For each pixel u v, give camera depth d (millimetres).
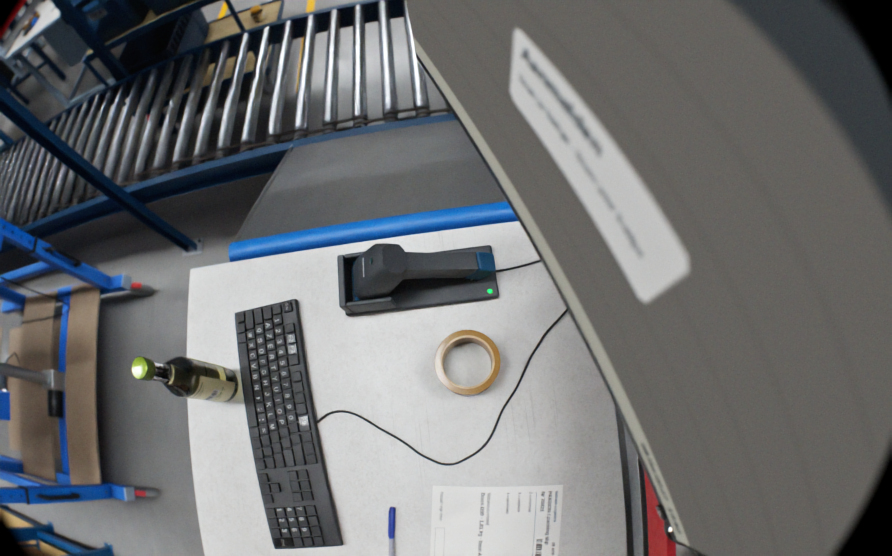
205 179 1426
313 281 776
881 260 62
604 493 616
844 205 70
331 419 697
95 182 1207
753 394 135
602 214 216
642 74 132
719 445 172
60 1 1029
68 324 1557
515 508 624
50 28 1539
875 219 61
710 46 94
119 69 1531
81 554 1191
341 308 699
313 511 630
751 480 147
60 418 1435
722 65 93
